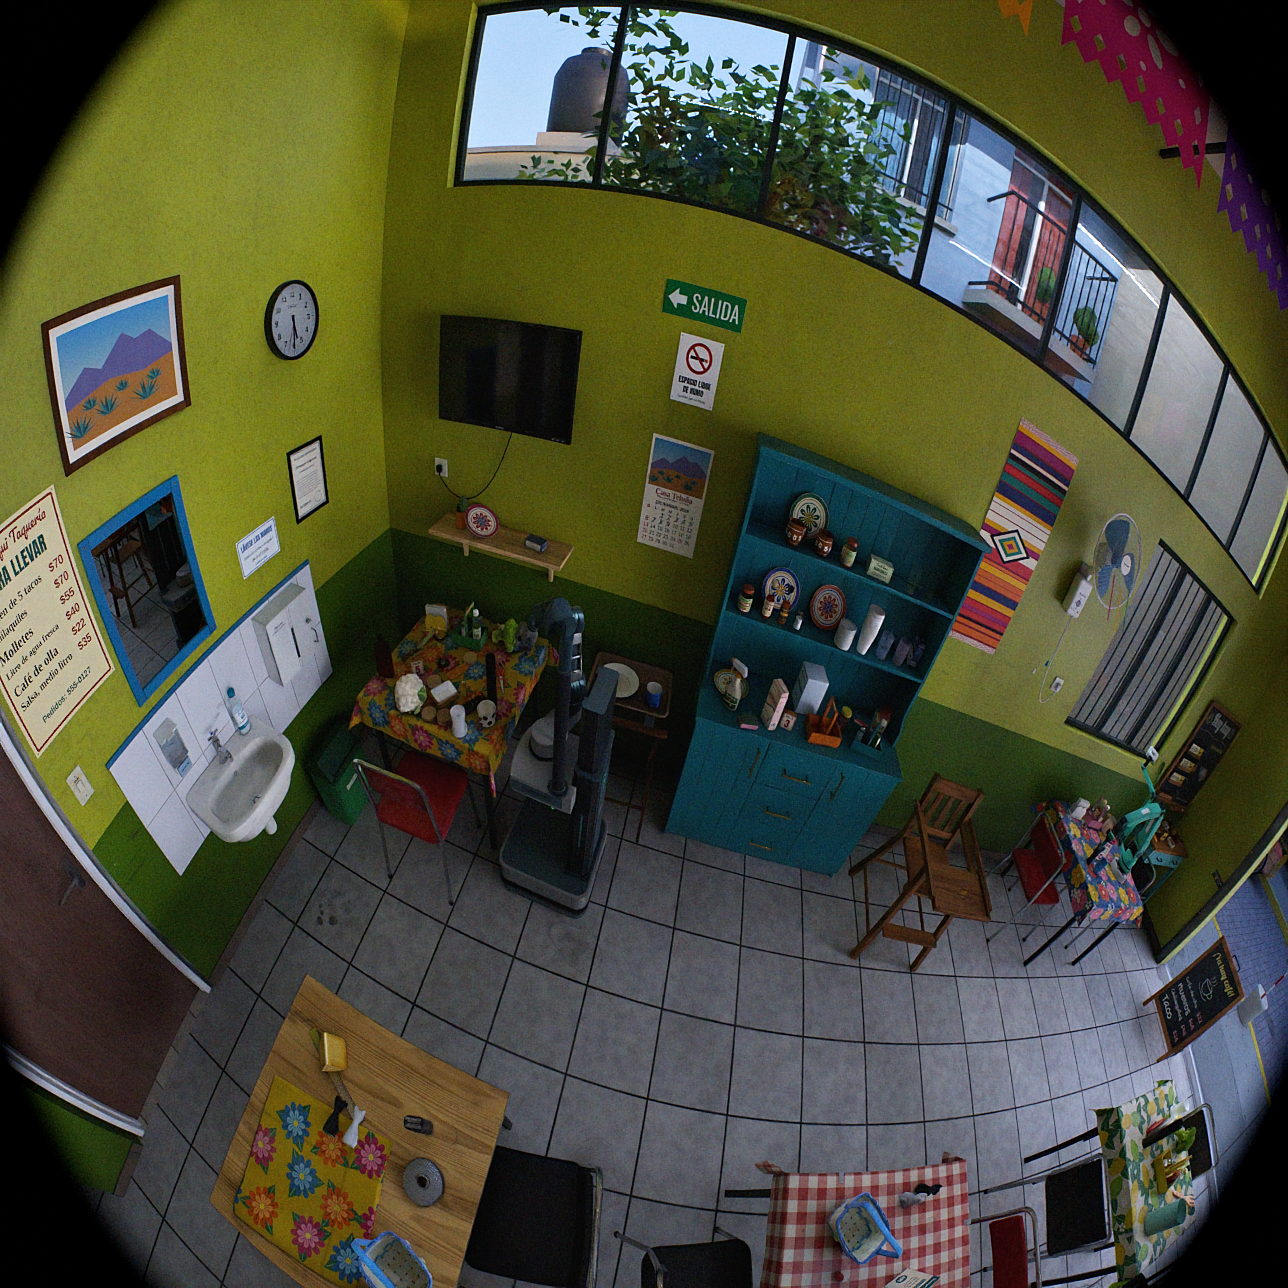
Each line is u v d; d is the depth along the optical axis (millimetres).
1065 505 1671
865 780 2217
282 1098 805
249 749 1529
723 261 1601
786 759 2244
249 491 1413
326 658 2169
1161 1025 1602
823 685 2258
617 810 2799
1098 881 1927
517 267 1736
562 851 2250
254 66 605
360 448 2089
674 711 2799
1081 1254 762
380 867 2154
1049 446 1572
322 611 2077
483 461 2243
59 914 571
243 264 1011
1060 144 893
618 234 1613
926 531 1939
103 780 820
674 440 2022
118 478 770
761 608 2264
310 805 2172
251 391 1276
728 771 2359
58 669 617
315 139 1045
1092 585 1734
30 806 505
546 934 2160
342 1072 946
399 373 2061
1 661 384
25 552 447
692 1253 963
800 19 996
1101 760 2294
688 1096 1709
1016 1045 1861
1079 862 2034
